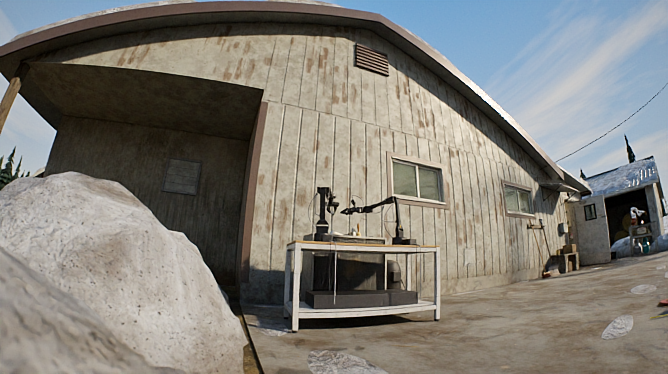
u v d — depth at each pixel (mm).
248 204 2848
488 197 4500
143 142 3960
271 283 2729
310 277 2239
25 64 1885
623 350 605
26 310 126
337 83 3767
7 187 482
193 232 3994
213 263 4000
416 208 3747
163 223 3821
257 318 1904
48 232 473
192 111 3718
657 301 966
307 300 1937
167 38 2891
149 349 527
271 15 3473
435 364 1001
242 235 2986
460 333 1473
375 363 1065
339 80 3797
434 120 4399
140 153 3900
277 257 2831
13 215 403
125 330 500
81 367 150
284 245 2896
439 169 4202
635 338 651
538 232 5037
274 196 3003
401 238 2181
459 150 4477
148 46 2757
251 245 2752
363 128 3734
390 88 4173
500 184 4768
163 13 2578
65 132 3309
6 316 96
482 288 3921
